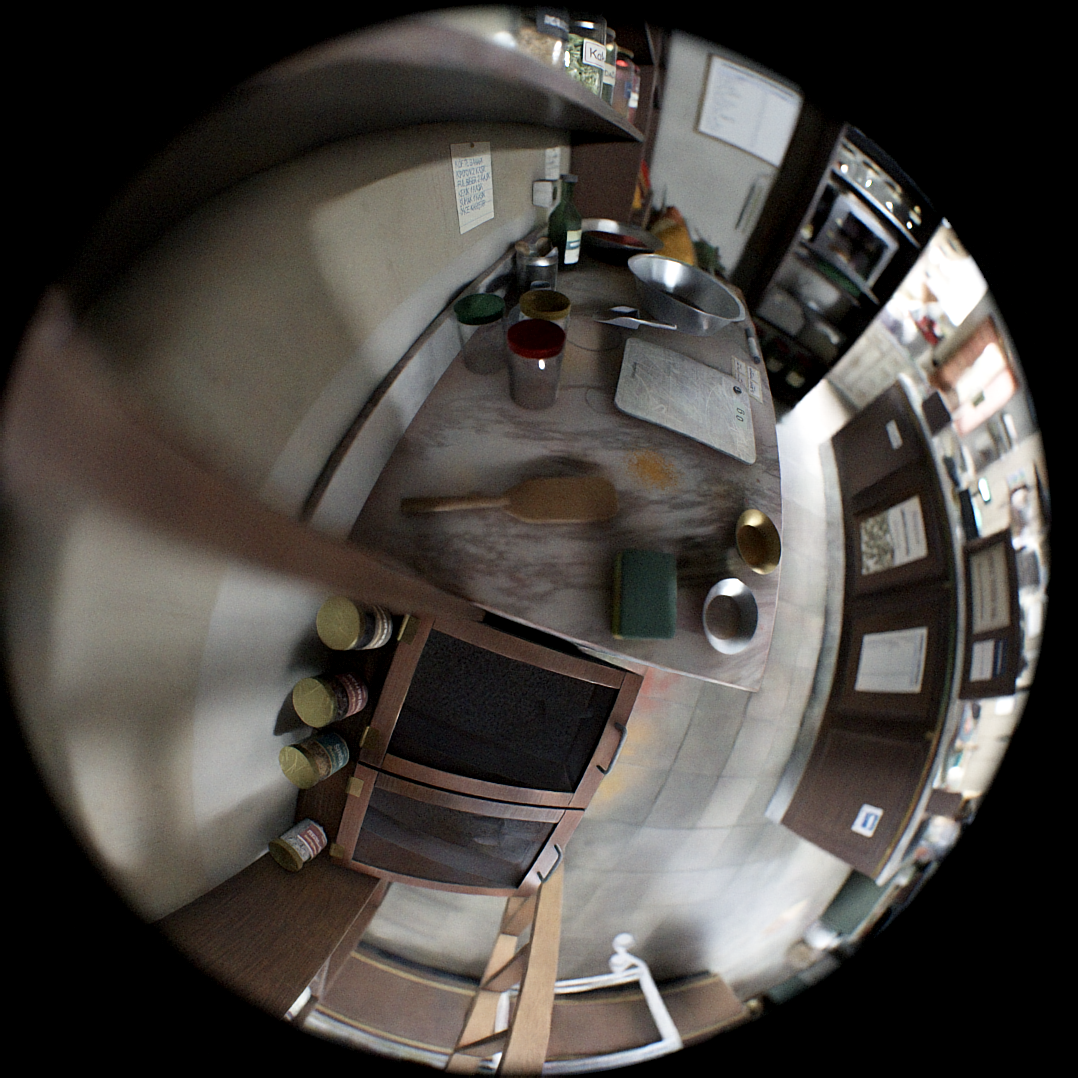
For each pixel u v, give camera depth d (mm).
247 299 115
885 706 467
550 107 61
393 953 509
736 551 339
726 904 574
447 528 354
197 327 91
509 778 463
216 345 113
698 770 927
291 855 209
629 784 935
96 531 61
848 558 992
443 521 357
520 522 354
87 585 54
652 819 871
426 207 205
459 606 268
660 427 391
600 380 416
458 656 640
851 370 1312
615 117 87
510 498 351
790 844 660
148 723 93
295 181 72
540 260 395
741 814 816
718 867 712
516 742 592
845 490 1084
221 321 106
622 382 391
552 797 416
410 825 480
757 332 1182
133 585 96
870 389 1280
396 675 399
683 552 340
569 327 456
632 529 350
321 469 291
